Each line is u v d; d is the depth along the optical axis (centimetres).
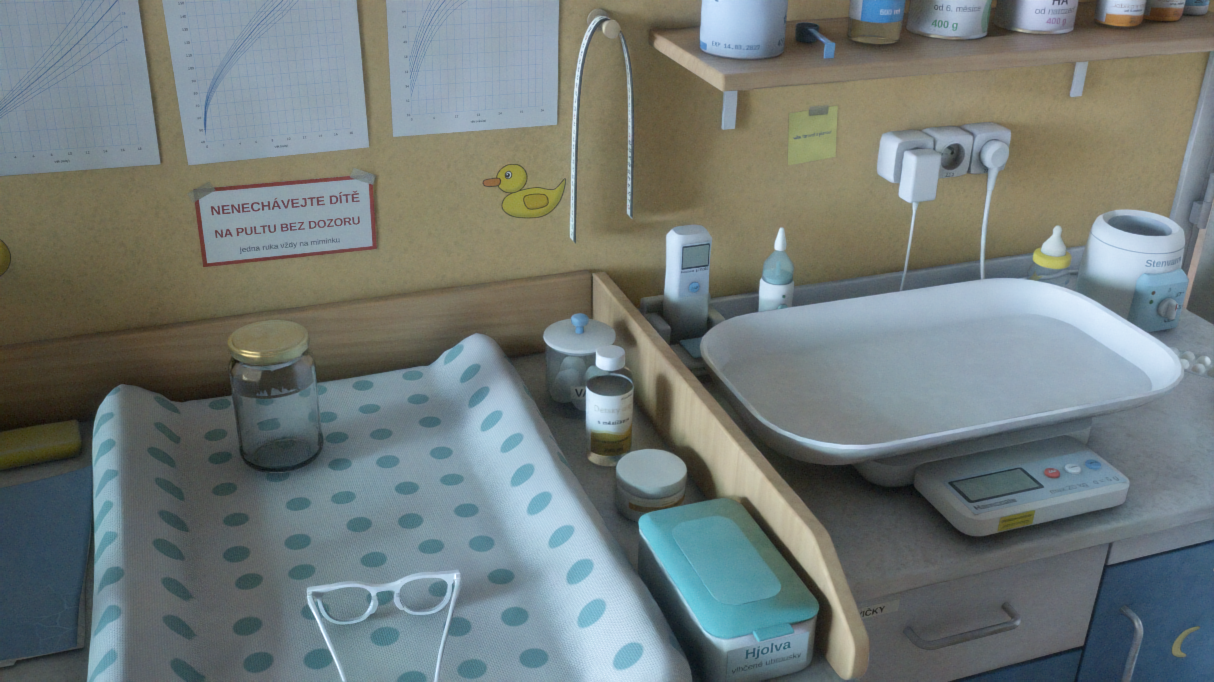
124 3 131.4
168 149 139.9
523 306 162.3
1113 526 134.0
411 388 152.5
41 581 120.8
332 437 142.0
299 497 131.2
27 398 144.5
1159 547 142.1
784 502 117.4
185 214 143.8
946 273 186.3
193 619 112.6
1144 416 154.9
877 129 172.3
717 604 109.7
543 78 151.6
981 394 146.5
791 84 138.0
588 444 141.6
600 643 108.3
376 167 149.4
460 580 112.2
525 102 152.2
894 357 154.6
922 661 136.2
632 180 158.7
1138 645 143.2
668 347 145.3
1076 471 135.6
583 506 123.4
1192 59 186.5
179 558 119.5
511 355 165.0
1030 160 184.3
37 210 137.8
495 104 150.9
